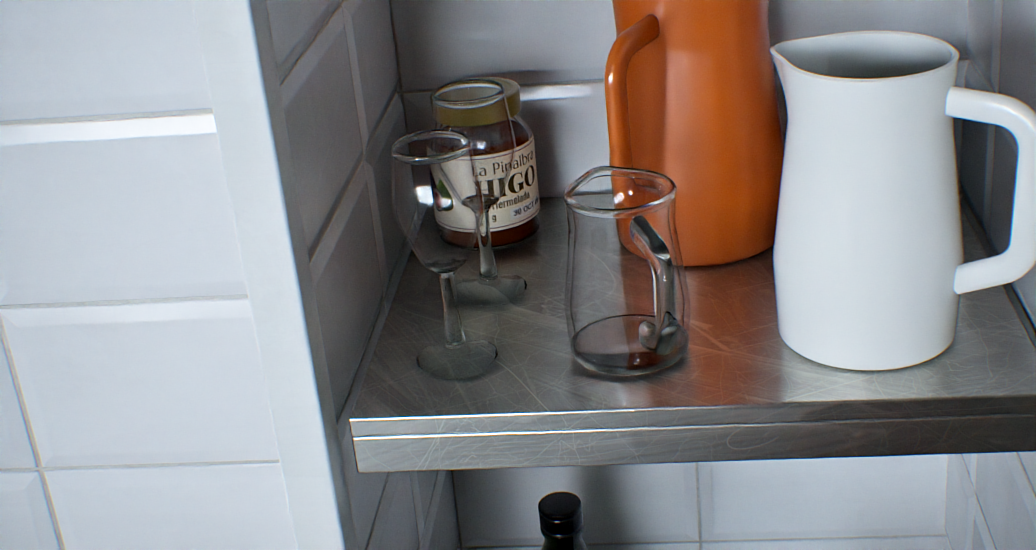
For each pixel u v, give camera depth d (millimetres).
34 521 807
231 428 770
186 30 675
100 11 674
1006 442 753
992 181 926
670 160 883
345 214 850
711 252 906
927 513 1155
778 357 798
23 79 692
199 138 698
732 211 894
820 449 763
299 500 785
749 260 917
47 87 693
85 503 799
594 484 1167
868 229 738
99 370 761
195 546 806
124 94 691
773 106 897
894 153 724
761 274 897
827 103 723
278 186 704
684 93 867
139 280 735
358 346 864
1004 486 932
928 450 758
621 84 832
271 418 765
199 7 667
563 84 1025
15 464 793
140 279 735
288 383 753
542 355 824
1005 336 798
